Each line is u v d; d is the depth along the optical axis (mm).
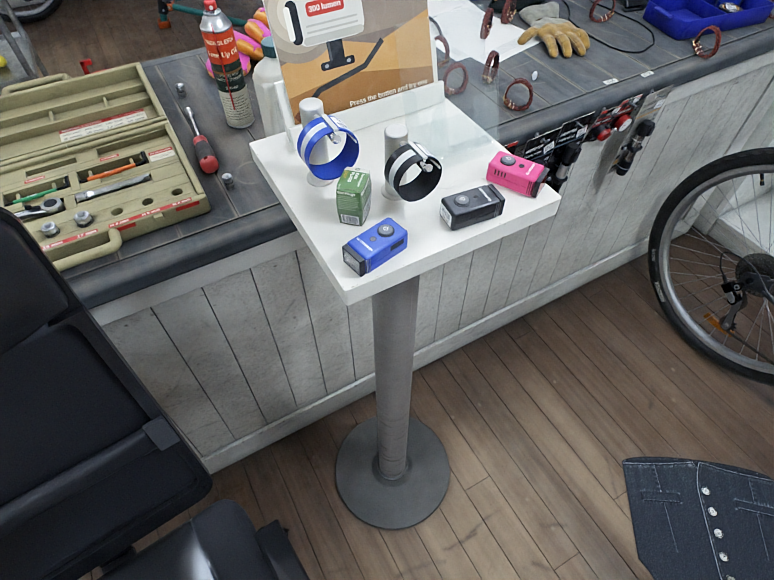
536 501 1409
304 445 1514
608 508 1396
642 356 1699
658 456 1486
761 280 1388
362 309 1267
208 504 1409
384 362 907
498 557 1322
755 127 1675
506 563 1313
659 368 1670
